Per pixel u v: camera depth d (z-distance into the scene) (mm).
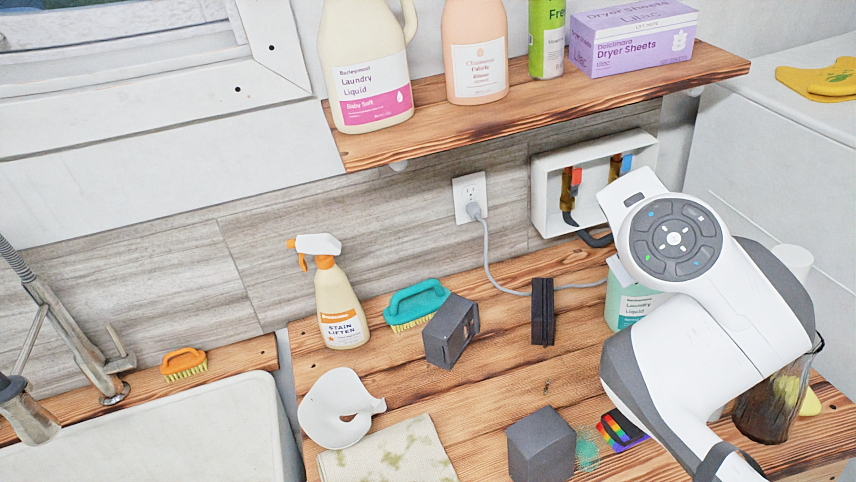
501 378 1036
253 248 1087
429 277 1264
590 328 1110
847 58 1044
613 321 1079
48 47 923
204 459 1215
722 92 1065
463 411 989
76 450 1100
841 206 894
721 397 478
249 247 1083
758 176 1034
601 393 993
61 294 1024
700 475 415
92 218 974
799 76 1013
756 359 463
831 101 932
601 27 881
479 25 814
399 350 1114
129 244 1008
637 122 1192
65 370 1117
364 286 1223
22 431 841
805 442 890
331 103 838
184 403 1117
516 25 1004
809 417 921
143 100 873
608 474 876
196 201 1011
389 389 1043
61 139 871
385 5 781
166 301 1096
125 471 1166
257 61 893
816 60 1064
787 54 1100
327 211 1089
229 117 945
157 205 994
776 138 974
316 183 1048
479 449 930
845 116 897
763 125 993
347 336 1106
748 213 1082
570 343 1085
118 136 911
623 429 899
